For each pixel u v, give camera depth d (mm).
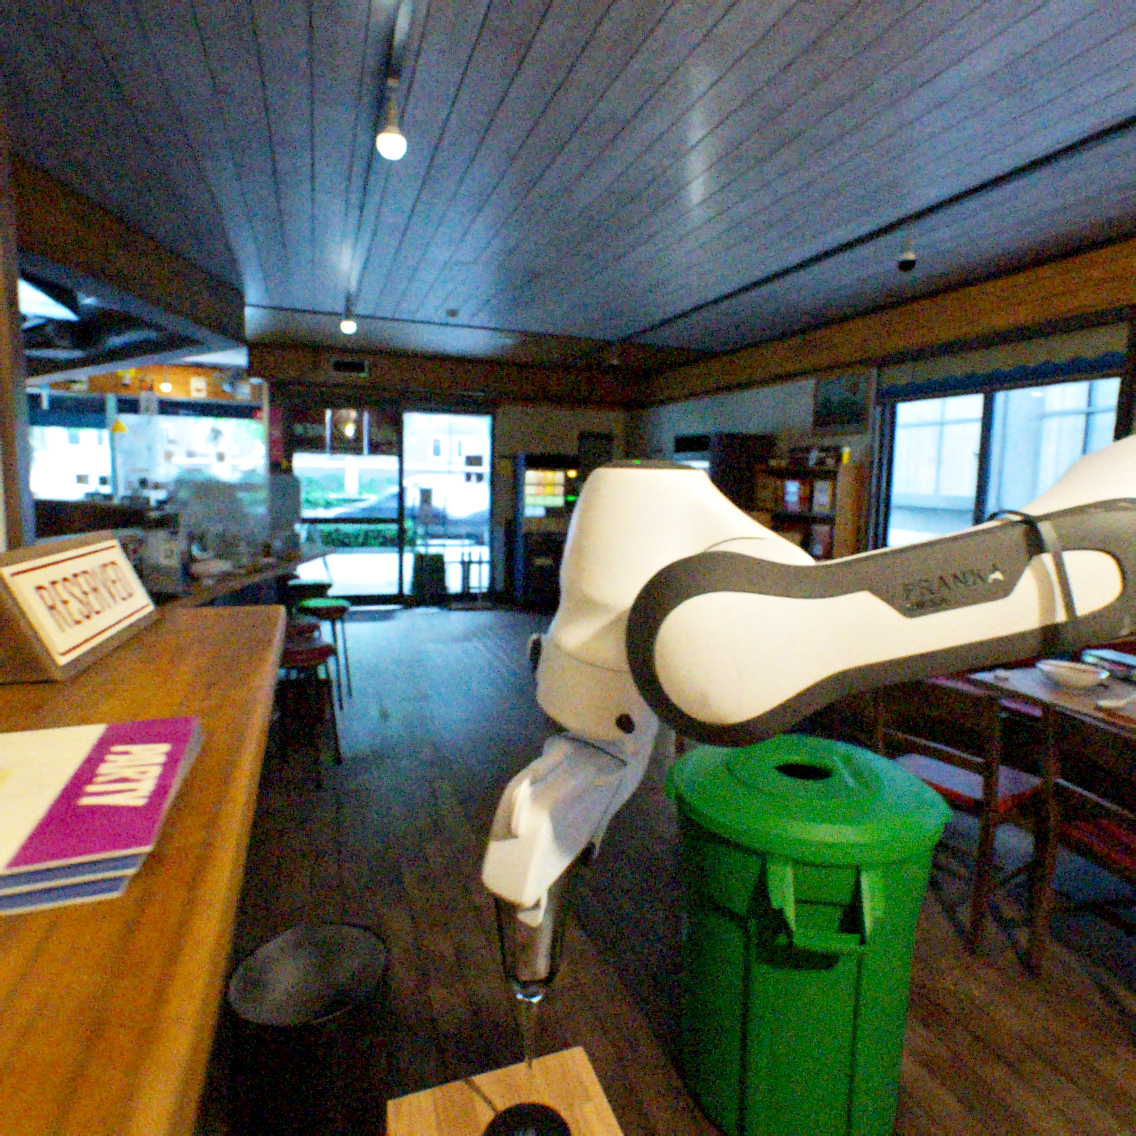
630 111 2194
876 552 343
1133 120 2180
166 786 213
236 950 2076
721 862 1439
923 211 2911
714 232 3244
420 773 3338
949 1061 1739
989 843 2099
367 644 5831
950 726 3487
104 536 450
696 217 3065
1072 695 2400
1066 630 312
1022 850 2760
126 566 461
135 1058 121
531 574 7604
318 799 3036
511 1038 1767
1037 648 316
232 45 1920
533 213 3072
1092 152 2395
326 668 3309
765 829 1382
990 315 3766
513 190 2829
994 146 2359
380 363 6868
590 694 461
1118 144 2342
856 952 1268
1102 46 1842
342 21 1801
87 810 197
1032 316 3546
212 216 3205
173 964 144
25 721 277
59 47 1976
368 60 1963
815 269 3754
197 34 1881
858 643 330
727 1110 1501
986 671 3780
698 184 2722
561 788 446
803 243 3354
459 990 1927
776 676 336
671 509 442
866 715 4026
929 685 2198
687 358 6618
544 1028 1802
